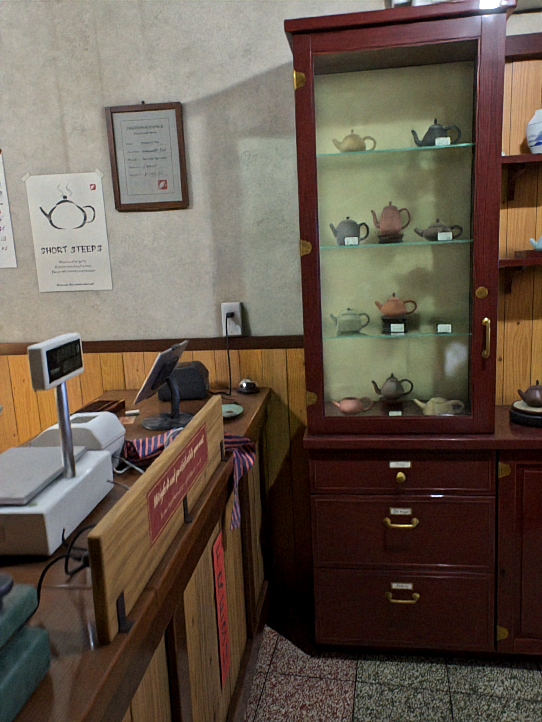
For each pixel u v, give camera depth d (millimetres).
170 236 2330
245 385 2288
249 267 2315
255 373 2381
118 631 909
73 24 2227
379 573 2060
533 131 1958
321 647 2208
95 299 2416
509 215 2136
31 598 826
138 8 2189
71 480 1243
